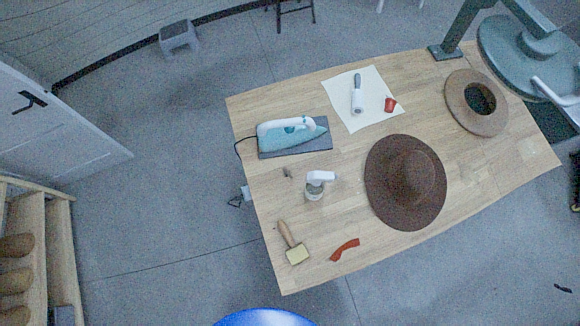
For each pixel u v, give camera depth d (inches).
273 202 41.17
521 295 59.19
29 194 59.97
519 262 62.23
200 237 70.49
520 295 59.21
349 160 42.79
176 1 81.79
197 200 73.87
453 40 44.35
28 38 68.44
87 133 58.66
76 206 74.49
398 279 64.42
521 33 28.70
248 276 66.76
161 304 64.50
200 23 95.28
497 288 60.48
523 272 61.19
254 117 45.98
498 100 43.61
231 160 77.26
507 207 68.06
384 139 43.51
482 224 67.18
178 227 71.56
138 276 67.13
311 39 90.65
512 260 62.64
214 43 92.23
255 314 37.54
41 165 62.12
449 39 45.38
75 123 53.38
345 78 47.78
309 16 94.70
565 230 64.24
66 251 65.02
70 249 65.22
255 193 41.74
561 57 28.64
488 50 30.03
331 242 38.84
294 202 41.04
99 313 63.24
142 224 72.09
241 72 87.11
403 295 62.86
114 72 91.54
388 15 94.37
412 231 38.50
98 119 84.81
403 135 43.62
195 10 88.71
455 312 59.66
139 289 65.87
